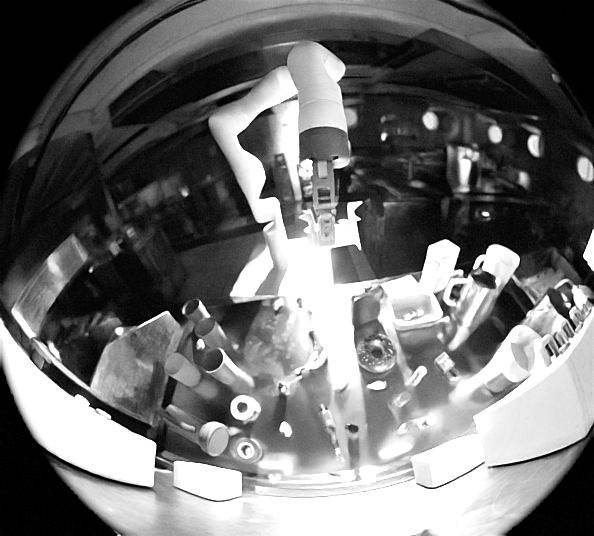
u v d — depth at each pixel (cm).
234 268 252.4
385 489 16.5
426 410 33.1
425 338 47.5
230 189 325.9
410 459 25.1
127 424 31.9
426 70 92.2
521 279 59.9
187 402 41.4
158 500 5.6
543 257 59.7
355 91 269.4
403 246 146.4
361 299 47.4
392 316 49.7
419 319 52.3
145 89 60.0
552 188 126.2
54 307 115.8
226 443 32.3
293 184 395.1
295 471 27.7
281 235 84.7
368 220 170.8
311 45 16.0
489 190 131.6
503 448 7.2
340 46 70.9
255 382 46.1
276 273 92.5
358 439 32.0
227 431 33.9
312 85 20.0
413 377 38.7
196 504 8.6
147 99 66.6
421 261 157.7
